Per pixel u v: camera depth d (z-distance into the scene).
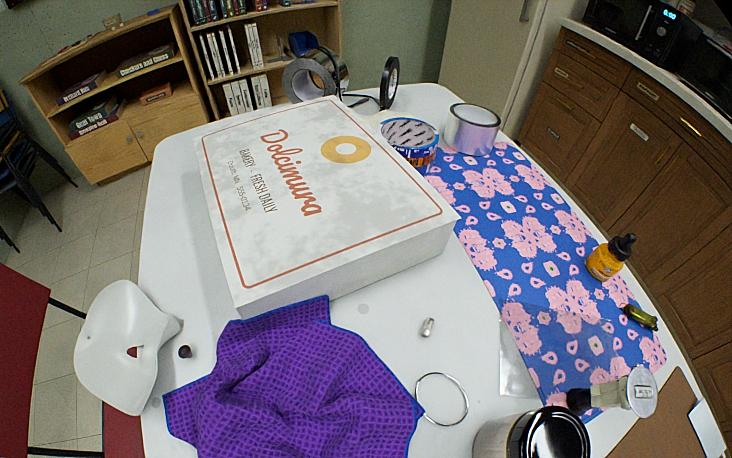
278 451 0.249
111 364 0.311
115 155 1.555
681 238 0.787
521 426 0.190
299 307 0.318
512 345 0.313
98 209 1.594
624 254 0.297
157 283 0.381
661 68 0.669
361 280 0.342
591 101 1.009
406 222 0.316
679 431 0.220
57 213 1.634
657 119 0.726
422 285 0.360
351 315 0.344
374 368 0.308
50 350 1.100
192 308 0.358
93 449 0.880
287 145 0.404
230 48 1.566
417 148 0.416
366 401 0.267
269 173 0.371
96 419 0.944
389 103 0.578
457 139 0.484
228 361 0.297
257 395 0.288
